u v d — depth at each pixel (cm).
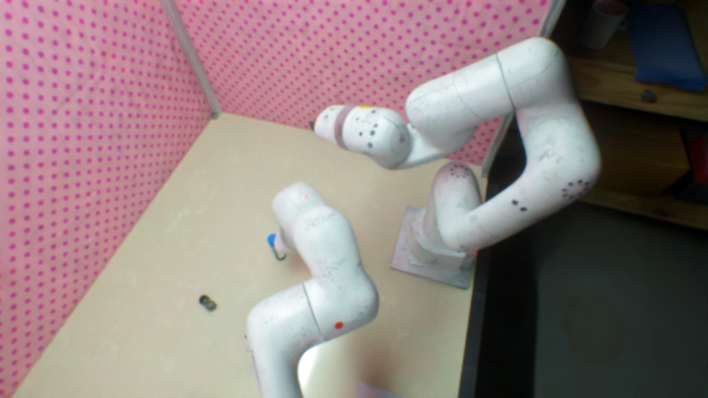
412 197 97.2
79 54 71.6
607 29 94.8
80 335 80.8
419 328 78.5
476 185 64.1
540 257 162.4
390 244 89.8
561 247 164.7
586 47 100.6
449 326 78.5
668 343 140.9
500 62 45.3
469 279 84.1
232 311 82.3
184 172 105.2
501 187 183.9
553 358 139.6
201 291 85.2
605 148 137.9
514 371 137.7
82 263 83.2
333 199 97.9
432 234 77.6
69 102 71.9
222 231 93.9
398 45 79.6
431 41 76.5
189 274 87.7
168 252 91.2
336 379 73.7
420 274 83.8
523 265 160.7
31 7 61.9
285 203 56.7
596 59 97.6
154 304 83.9
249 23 87.0
